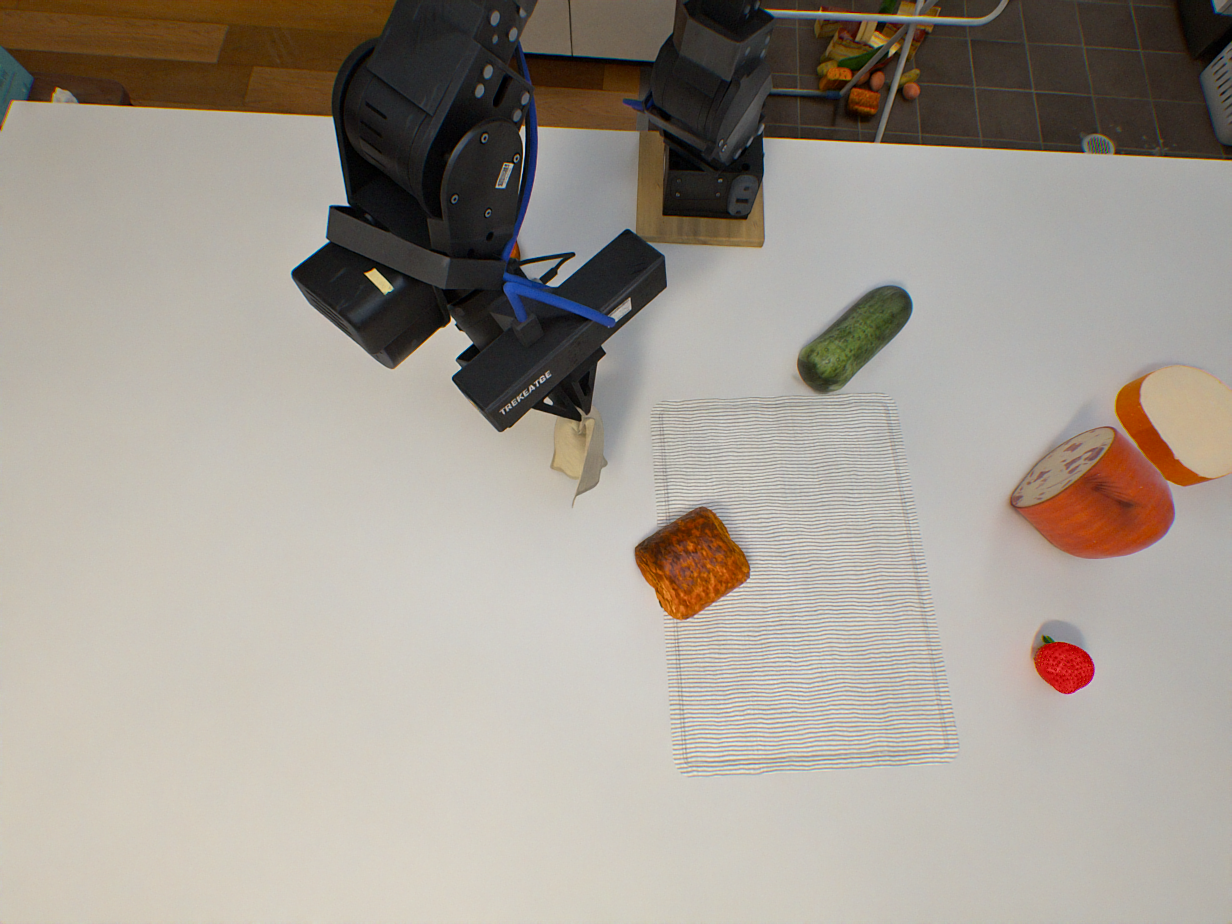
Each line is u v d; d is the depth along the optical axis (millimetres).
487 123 270
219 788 511
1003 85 1898
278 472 586
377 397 609
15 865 493
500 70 271
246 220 662
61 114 696
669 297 646
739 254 662
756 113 544
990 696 542
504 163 297
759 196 667
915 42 1864
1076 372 631
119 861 495
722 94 484
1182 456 577
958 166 699
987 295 654
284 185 675
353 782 514
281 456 591
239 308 633
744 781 520
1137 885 504
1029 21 1973
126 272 642
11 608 547
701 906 494
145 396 605
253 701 530
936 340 638
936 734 531
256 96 1833
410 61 262
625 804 513
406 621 551
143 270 643
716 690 537
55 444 590
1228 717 541
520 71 331
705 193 624
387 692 534
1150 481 510
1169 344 641
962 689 543
